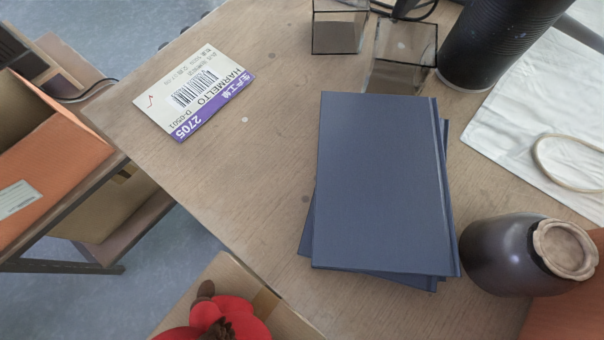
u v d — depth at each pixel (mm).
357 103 332
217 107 389
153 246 1161
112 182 894
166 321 571
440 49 404
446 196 289
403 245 268
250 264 311
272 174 353
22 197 617
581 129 378
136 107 392
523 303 296
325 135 315
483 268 279
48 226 702
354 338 283
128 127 379
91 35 1626
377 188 290
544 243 236
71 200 705
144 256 1146
